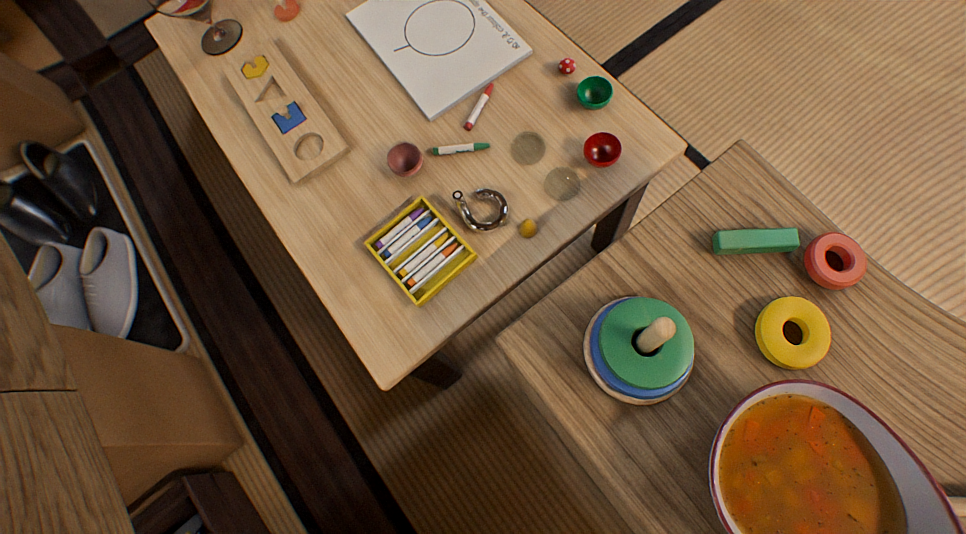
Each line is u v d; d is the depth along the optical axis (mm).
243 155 721
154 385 838
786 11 1156
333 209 674
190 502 884
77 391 665
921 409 424
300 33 783
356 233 658
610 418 454
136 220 1195
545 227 628
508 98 695
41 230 1157
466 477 920
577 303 491
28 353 647
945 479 410
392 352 601
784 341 437
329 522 918
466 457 931
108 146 1284
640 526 448
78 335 747
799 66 1104
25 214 1157
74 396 655
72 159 1253
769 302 469
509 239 629
